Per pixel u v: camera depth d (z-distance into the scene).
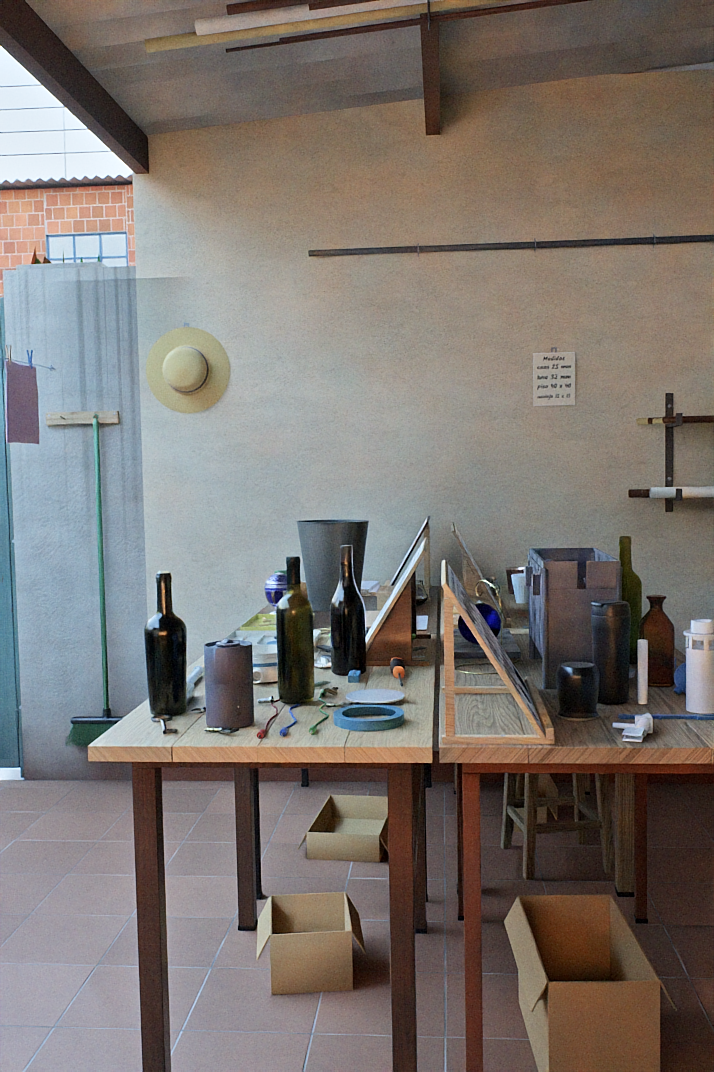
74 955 2.773
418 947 2.780
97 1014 2.468
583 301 4.049
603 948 2.472
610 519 4.100
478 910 1.830
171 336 4.185
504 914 2.974
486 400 4.107
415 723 1.934
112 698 4.322
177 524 4.247
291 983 2.545
